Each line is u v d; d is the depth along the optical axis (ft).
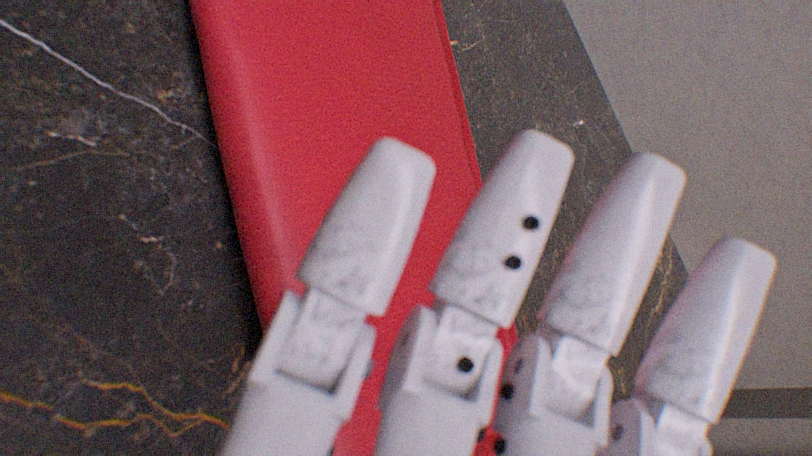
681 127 2.610
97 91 0.686
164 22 0.769
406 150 0.287
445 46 1.064
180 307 0.711
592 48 2.565
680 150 2.673
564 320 0.327
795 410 3.272
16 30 0.633
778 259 2.790
